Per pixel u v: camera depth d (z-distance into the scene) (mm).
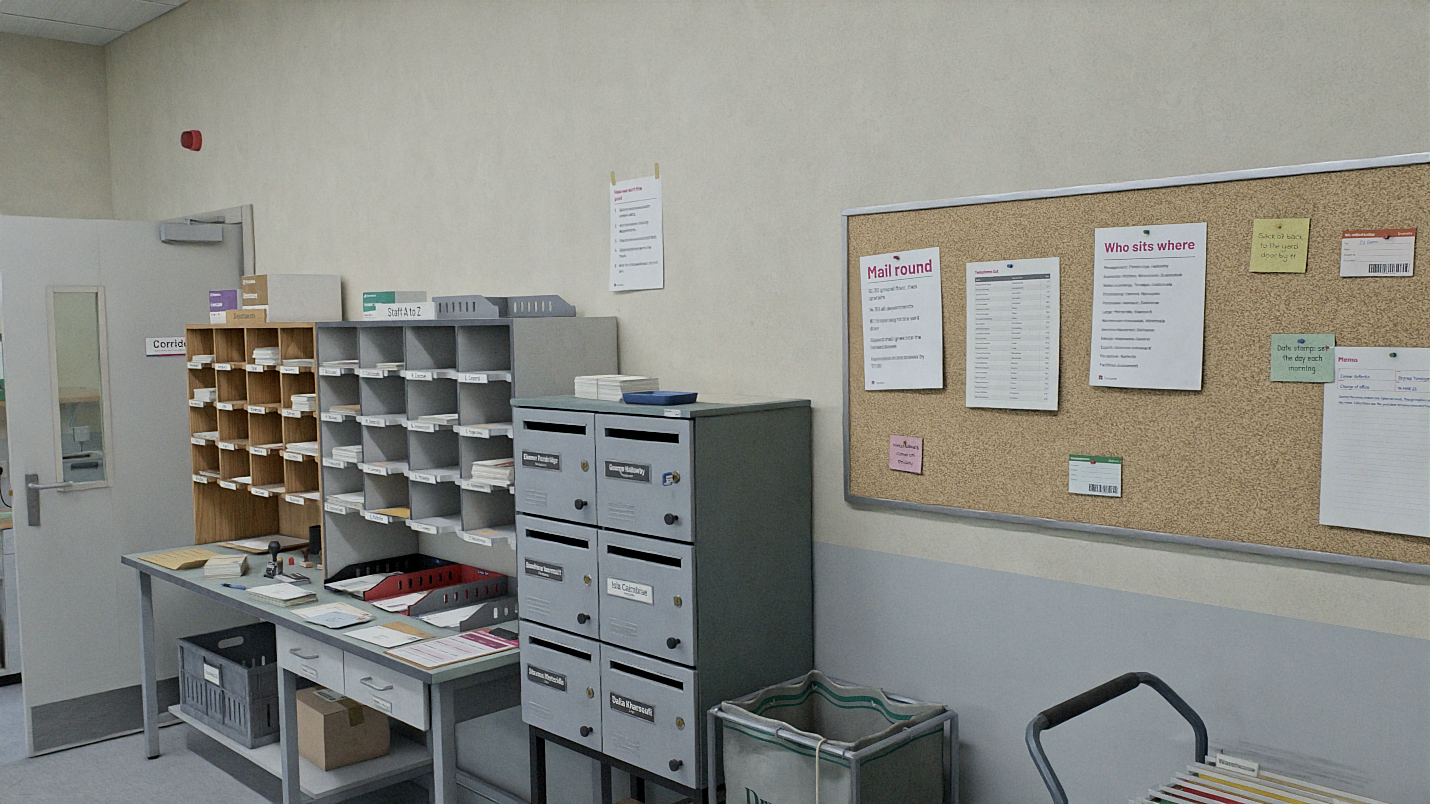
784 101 2771
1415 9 1838
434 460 3449
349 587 3673
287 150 4596
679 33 3007
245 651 4601
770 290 2839
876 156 2592
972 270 2418
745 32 2845
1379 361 1890
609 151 3229
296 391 3991
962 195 2442
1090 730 2309
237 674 4085
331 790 3675
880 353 2593
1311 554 1979
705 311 3001
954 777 2455
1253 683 2080
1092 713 2304
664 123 3067
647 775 2679
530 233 3508
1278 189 1986
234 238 4890
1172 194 2115
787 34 2752
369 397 3589
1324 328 1948
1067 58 2258
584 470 2736
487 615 3286
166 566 4149
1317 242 1948
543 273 3474
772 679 2692
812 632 2810
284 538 4605
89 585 4570
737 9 2859
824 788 2320
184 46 5246
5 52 5652
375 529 3909
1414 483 1860
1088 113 2234
